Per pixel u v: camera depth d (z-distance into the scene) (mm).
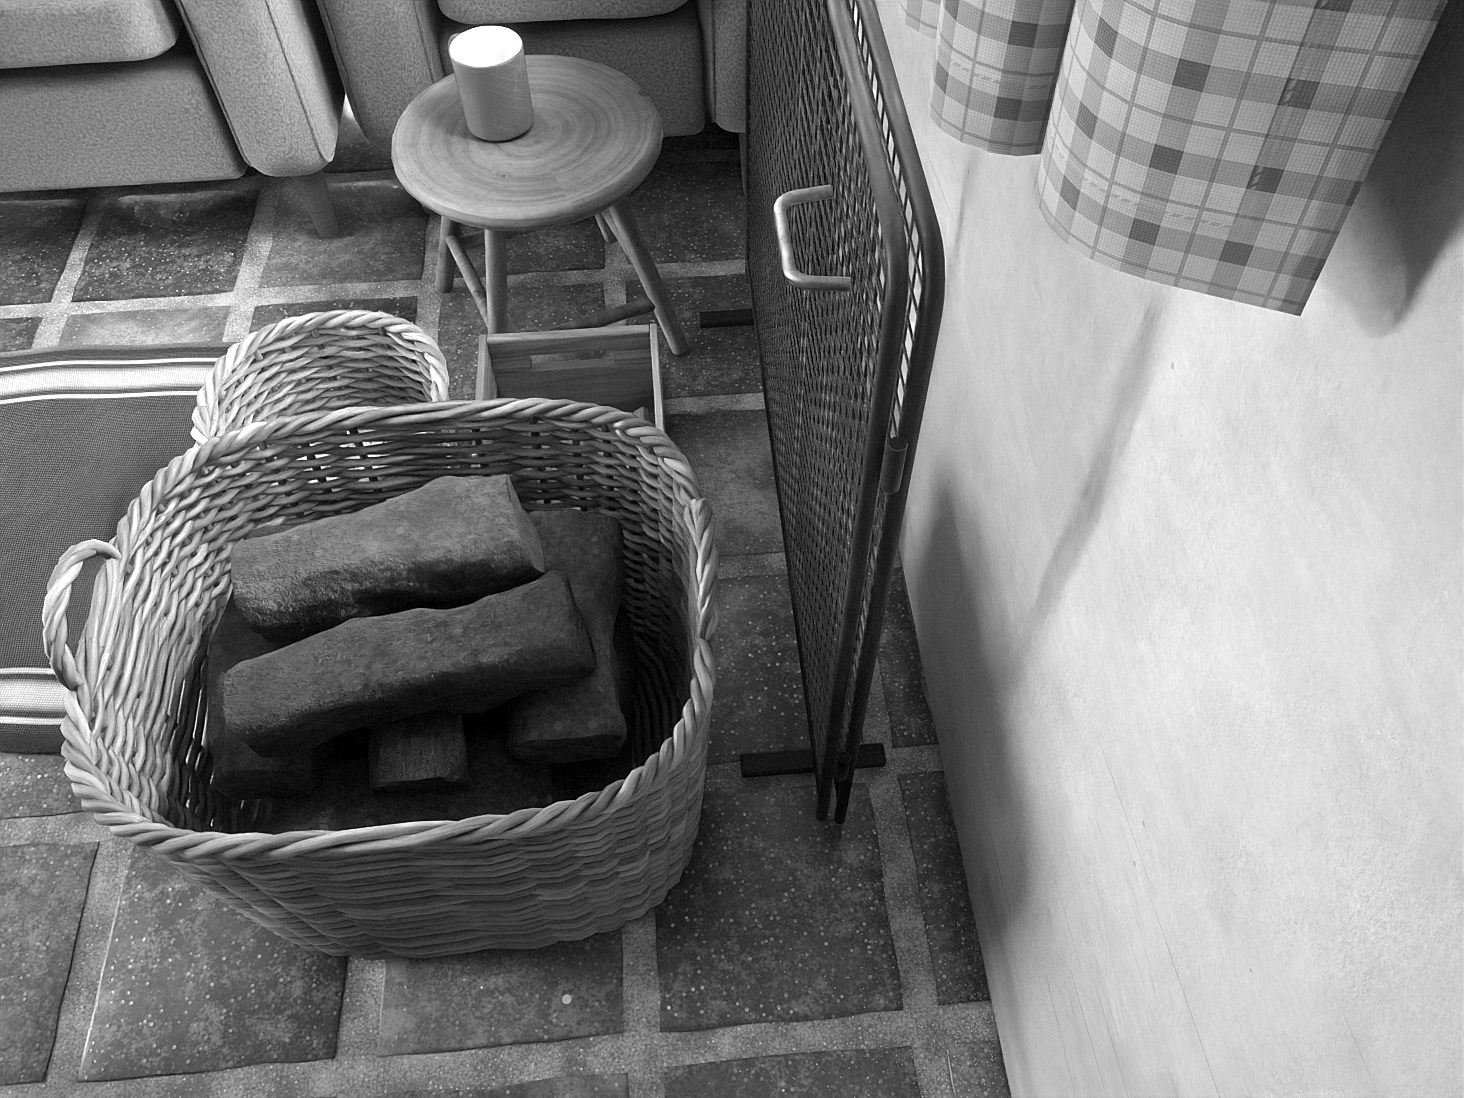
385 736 904
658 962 1077
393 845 796
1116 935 717
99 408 1478
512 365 1374
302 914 938
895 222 578
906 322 651
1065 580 765
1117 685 685
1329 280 437
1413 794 408
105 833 1156
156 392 1493
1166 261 400
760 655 1267
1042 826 857
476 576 944
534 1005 1055
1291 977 504
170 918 1104
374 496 1105
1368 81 328
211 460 1011
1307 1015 492
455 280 1625
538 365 1389
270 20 1351
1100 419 682
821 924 1096
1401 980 423
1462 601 375
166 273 1635
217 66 1381
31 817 1166
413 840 796
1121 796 692
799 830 1150
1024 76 421
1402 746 412
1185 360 564
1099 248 411
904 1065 1024
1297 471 469
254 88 1405
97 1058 1031
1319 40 324
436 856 834
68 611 1300
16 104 1418
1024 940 929
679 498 1001
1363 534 427
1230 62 337
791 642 1276
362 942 1018
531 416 1034
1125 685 672
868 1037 1039
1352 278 422
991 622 960
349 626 883
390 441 1056
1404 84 326
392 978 1070
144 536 970
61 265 1646
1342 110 337
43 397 1490
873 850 1138
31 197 1739
